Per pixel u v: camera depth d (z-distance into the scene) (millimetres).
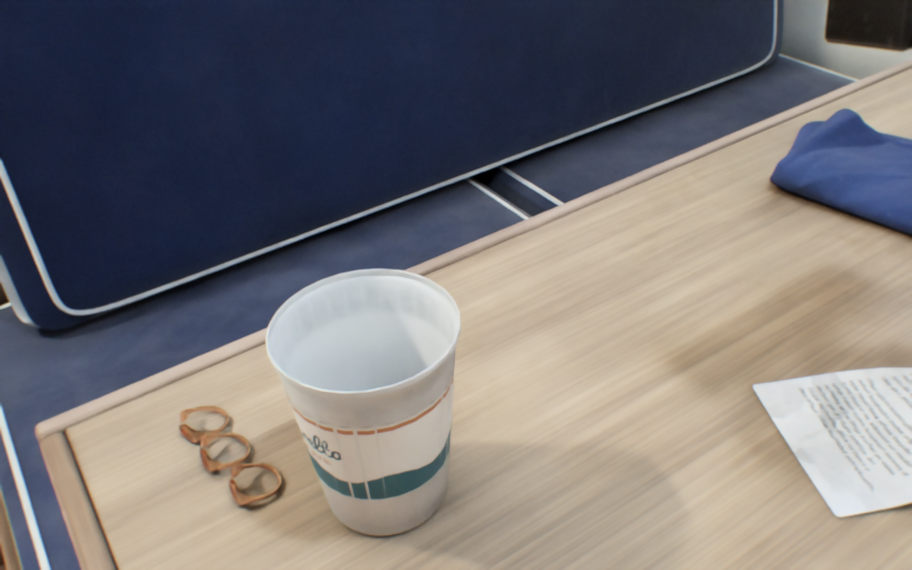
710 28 1218
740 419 381
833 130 553
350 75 932
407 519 333
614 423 383
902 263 473
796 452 362
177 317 875
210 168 878
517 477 359
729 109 1226
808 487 347
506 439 378
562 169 1095
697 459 363
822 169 522
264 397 408
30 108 766
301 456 376
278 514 350
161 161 846
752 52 1281
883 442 363
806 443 366
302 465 371
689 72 1221
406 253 953
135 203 844
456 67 1001
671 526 335
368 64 939
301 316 329
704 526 334
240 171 897
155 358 823
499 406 395
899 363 406
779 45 1322
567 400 396
